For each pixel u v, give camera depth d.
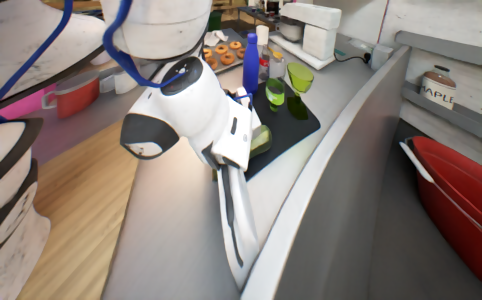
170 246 0.240
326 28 0.614
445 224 0.571
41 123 0.221
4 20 0.146
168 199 0.272
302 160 0.322
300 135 0.362
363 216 0.447
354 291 0.387
